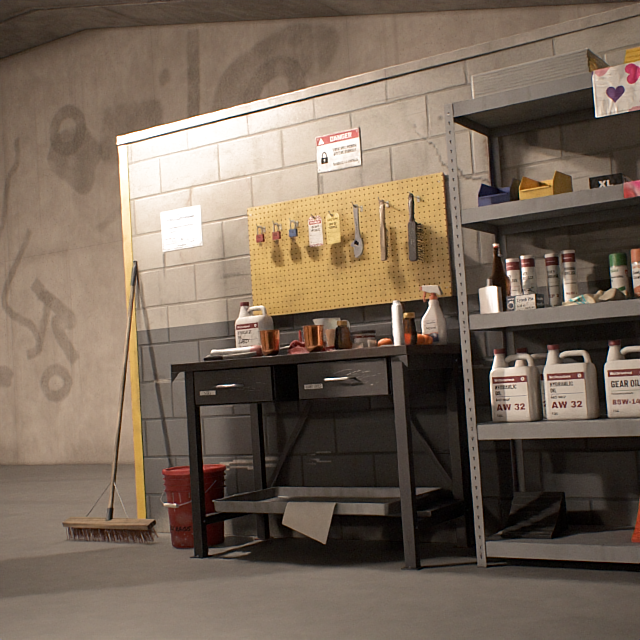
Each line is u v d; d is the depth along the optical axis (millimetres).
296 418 4878
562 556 3668
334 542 4654
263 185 5016
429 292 4348
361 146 4707
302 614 3251
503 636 2826
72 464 11221
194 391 4516
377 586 3612
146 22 10574
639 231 3991
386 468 4599
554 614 3039
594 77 3634
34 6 10425
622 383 3665
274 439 4947
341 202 4735
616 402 3678
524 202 3776
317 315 4823
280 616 3243
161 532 5339
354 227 4693
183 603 3536
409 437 3928
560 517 3928
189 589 3777
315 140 4846
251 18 9873
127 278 5507
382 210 4539
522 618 3015
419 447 4508
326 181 4810
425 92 4528
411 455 3929
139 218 5472
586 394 3719
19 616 3496
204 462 5188
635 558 3523
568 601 3195
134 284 5436
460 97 4432
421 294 4494
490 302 3895
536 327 4210
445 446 4438
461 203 4419
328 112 4812
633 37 4020
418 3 8651
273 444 4950
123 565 4399
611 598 3198
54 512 6614
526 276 4028
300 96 4891
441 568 3869
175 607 3479
